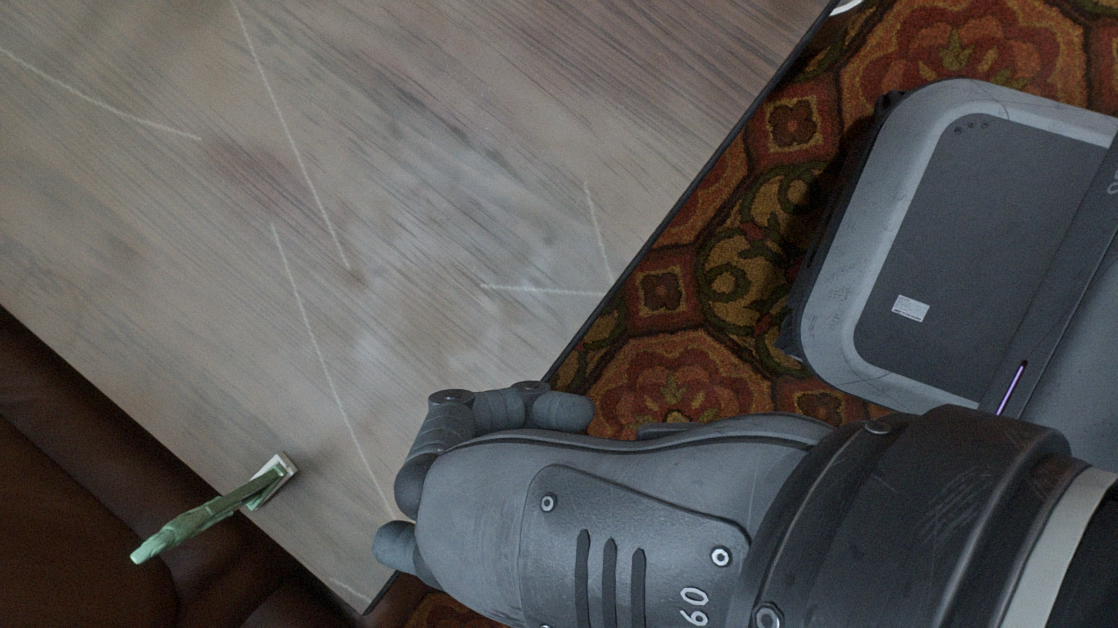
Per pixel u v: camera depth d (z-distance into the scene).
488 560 0.111
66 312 0.395
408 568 0.164
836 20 0.805
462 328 0.338
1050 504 0.064
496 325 0.333
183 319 0.376
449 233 0.331
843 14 0.789
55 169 0.380
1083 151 0.679
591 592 0.100
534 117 0.313
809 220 0.979
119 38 0.357
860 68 0.933
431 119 0.324
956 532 0.061
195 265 0.369
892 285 0.740
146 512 0.486
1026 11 0.877
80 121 0.371
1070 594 0.059
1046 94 0.887
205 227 0.363
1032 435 0.071
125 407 0.395
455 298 0.336
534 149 0.315
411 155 0.330
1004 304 0.717
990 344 0.727
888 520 0.065
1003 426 0.073
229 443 0.382
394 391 0.352
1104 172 0.399
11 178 0.388
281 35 0.336
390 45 0.323
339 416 0.363
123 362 0.391
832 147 0.957
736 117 0.292
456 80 0.319
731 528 0.089
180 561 0.479
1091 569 0.060
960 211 0.713
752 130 0.978
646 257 1.042
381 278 0.344
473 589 0.117
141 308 0.382
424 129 0.326
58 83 0.371
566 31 0.303
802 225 0.982
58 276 0.392
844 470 0.075
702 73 0.293
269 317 0.363
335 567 0.379
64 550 0.386
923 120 0.725
